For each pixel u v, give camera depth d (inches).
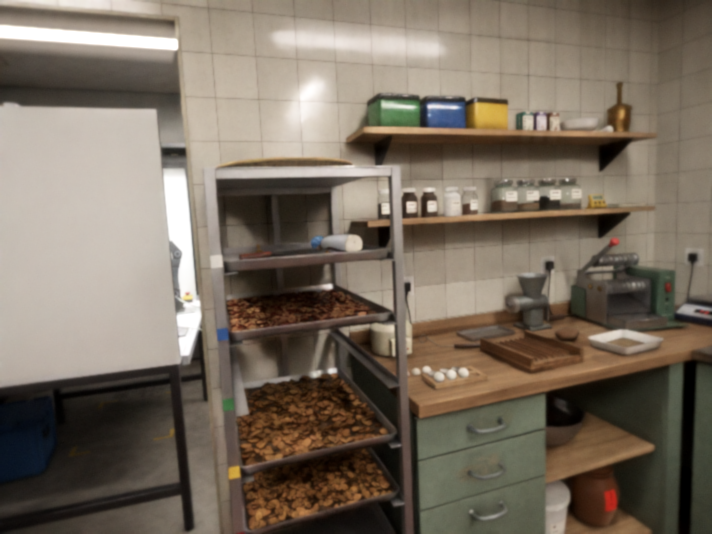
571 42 77.80
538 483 53.45
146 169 67.78
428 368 55.45
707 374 58.15
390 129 59.55
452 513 49.65
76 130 64.65
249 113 61.00
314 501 46.46
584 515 65.04
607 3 79.66
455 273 74.09
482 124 65.82
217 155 60.10
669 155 84.28
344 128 65.62
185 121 58.39
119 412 125.75
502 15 72.77
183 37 57.48
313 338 66.87
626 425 66.44
